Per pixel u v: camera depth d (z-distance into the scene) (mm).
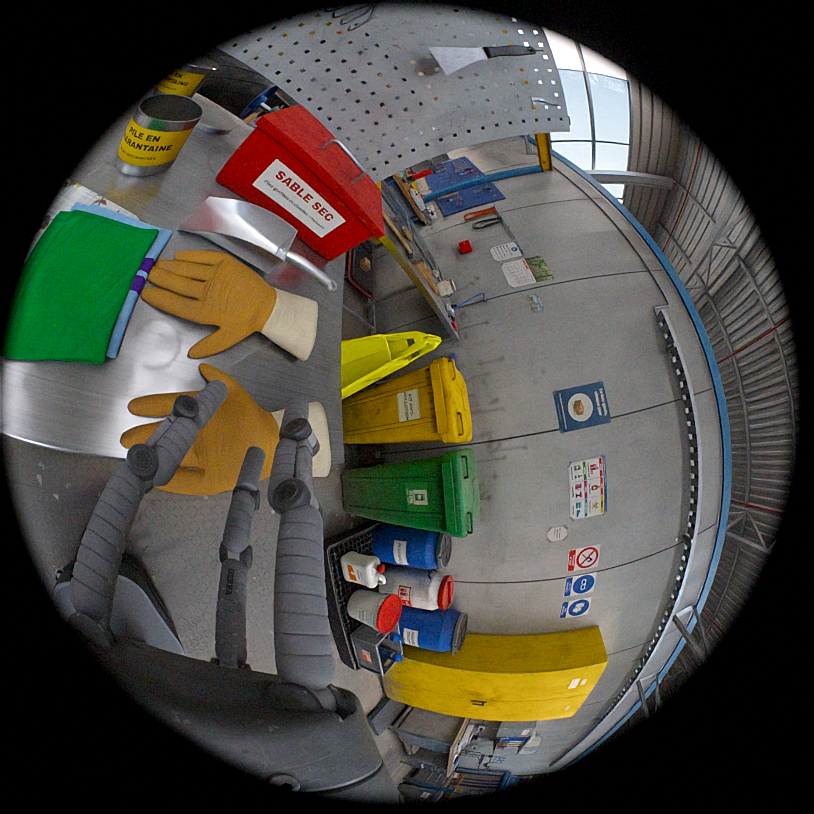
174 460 61
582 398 1238
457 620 1101
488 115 191
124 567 192
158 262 111
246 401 195
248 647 502
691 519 501
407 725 674
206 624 412
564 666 493
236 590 65
